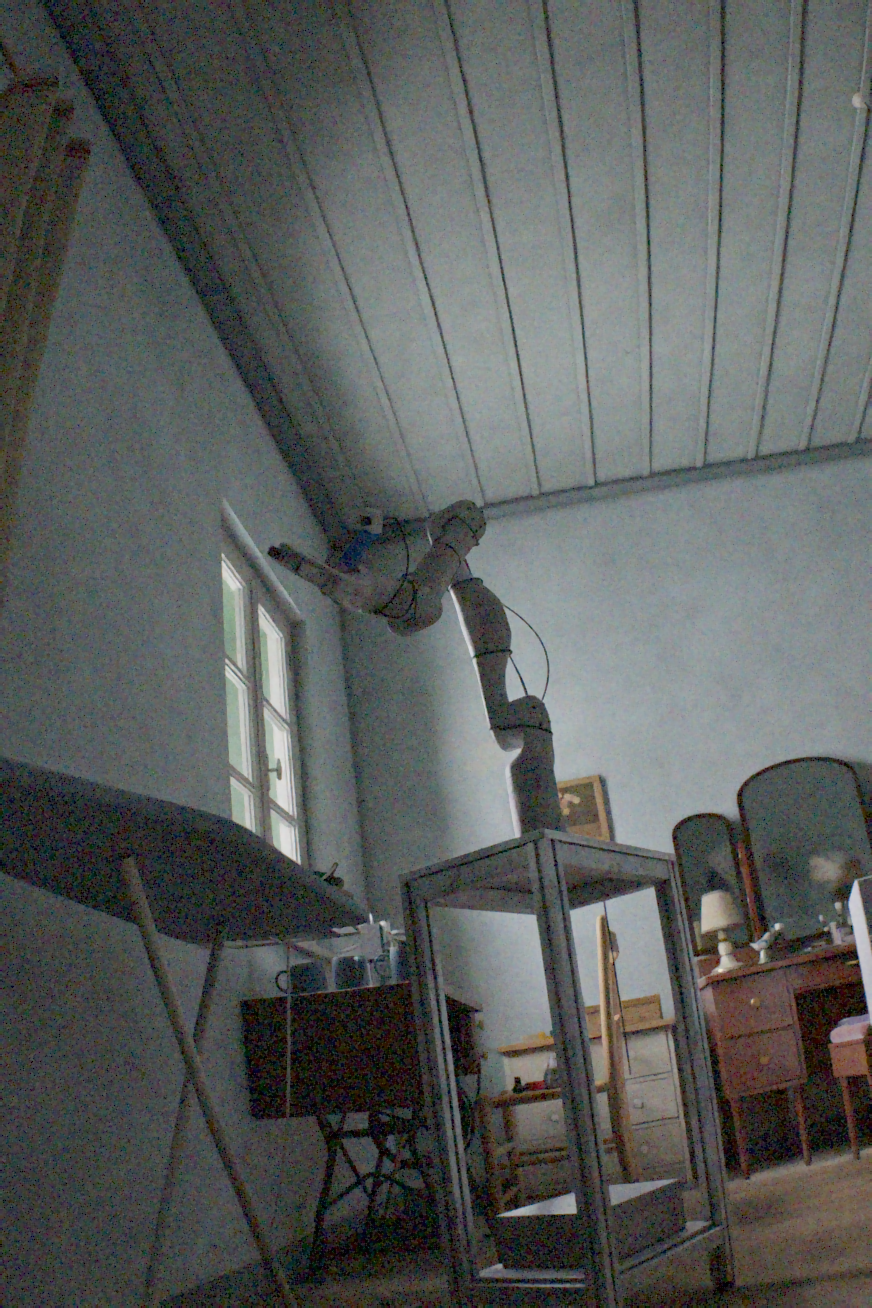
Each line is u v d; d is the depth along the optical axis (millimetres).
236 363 3342
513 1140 2604
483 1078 3533
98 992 1621
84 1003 1562
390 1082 2147
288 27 2177
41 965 1457
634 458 4195
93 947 1645
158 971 1263
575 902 1958
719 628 4061
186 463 2664
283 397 3594
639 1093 3053
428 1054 1593
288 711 3509
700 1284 1589
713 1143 1611
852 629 3938
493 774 4007
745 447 4182
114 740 1917
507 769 1869
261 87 2347
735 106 2508
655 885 1845
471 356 3503
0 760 959
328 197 2753
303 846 3360
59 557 1809
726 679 3969
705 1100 1648
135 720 2039
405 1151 3469
